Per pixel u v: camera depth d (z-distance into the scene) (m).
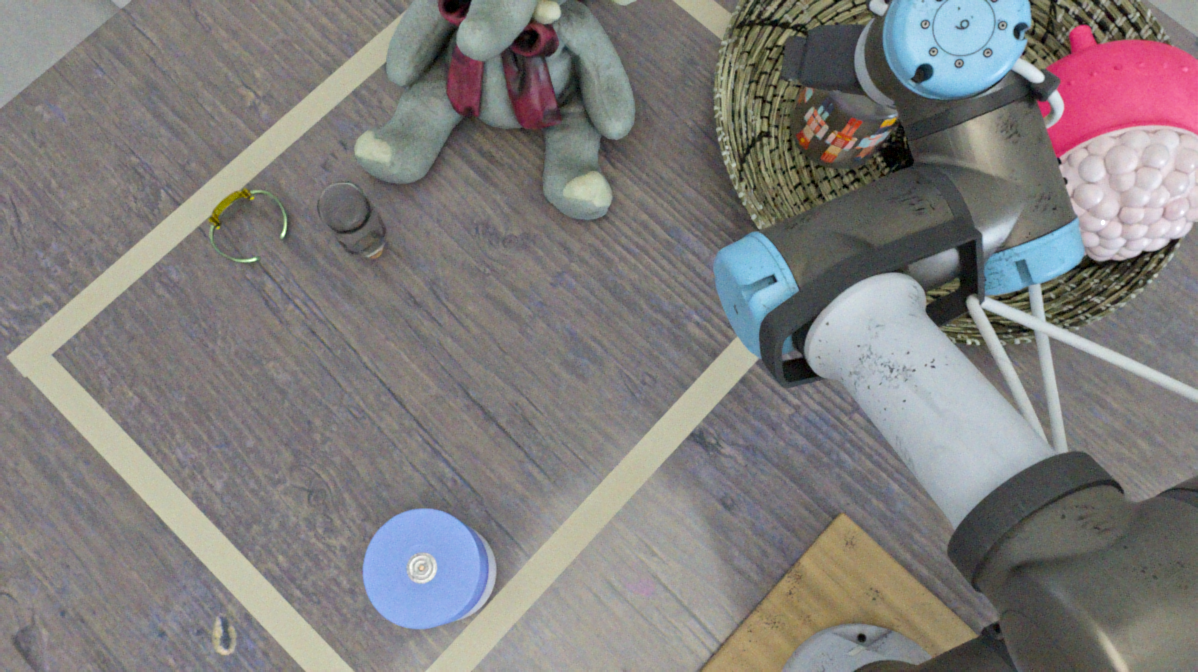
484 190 0.791
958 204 0.441
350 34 0.829
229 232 0.785
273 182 0.795
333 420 0.745
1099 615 0.293
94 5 1.685
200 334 0.763
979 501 0.347
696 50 0.822
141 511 0.729
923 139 0.460
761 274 0.434
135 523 0.727
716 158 0.796
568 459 0.735
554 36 0.694
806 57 0.612
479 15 0.633
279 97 0.815
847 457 0.733
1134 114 0.633
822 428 0.739
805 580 0.700
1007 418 0.364
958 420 0.366
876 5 0.472
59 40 1.669
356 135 0.805
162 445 0.741
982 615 0.703
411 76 0.756
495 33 0.635
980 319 0.456
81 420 0.746
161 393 0.751
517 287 0.770
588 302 0.766
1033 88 0.441
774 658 0.687
